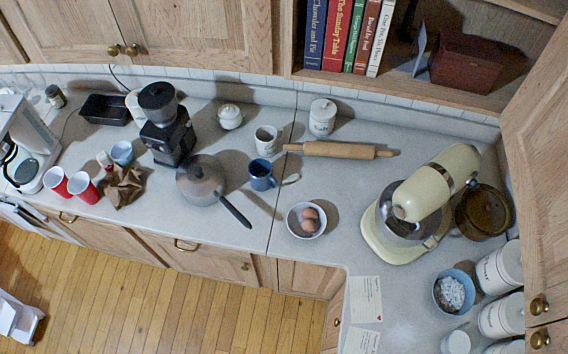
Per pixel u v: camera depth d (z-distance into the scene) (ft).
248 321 5.994
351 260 3.532
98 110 4.606
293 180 4.015
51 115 4.608
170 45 2.607
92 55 2.769
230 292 6.265
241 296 6.229
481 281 3.212
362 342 3.104
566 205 1.589
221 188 3.765
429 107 4.075
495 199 3.554
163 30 2.446
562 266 1.539
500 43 2.953
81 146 4.291
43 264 6.409
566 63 1.632
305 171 4.076
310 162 4.139
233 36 2.431
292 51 2.539
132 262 6.519
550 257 1.674
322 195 3.917
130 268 6.454
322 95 4.253
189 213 3.802
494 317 2.833
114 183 3.874
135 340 5.744
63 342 5.610
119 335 5.773
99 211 3.803
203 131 4.381
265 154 4.102
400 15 3.016
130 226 3.764
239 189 3.956
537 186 1.941
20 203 4.585
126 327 5.859
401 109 4.161
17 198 3.981
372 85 2.662
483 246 3.573
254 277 5.155
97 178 4.033
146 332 5.832
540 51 2.856
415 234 3.435
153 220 3.755
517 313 2.667
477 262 3.453
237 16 2.274
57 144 4.143
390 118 4.348
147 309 6.055
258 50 2.501
